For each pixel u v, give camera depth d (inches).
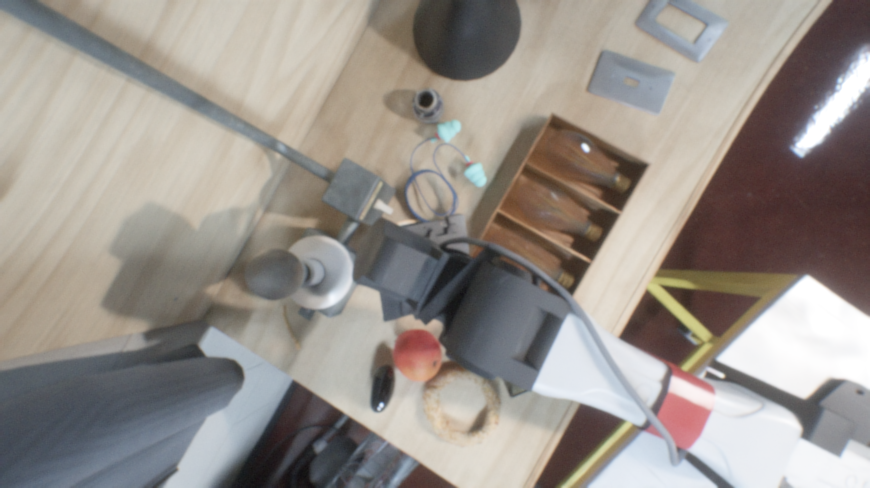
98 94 16.60
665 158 28.03
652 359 12.93
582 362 12.52
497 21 26.91
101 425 17.35
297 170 30.60
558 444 62.06
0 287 17.68
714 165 27.70
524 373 12.41
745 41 27.83
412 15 30.18
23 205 16.59
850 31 60.61
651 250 27.88
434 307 13.72
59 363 23.05
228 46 20.63
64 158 16.77
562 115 28.82
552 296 12.37
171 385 21.19
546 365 12.46
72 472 16.73
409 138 29.85
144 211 21.21
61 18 14.01
